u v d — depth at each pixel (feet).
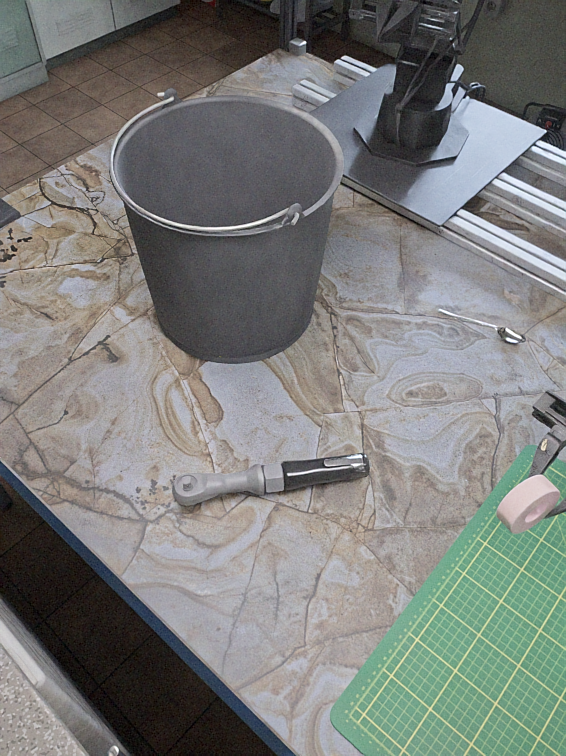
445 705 2.291
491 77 9.158
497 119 4.278
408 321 3.393
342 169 2.718
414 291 3.525
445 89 3.907
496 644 2.419
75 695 3.032
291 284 2.855
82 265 3.592
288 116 3.009
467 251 3.726
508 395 3.120
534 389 3.145
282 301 2.910
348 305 3.452
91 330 3.310
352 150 4.034
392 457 2.901
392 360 3.234
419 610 2.489
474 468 2.876
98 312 3.385
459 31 3.627
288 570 2.582
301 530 2.684
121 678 4.647
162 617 2.462
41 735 1.879
